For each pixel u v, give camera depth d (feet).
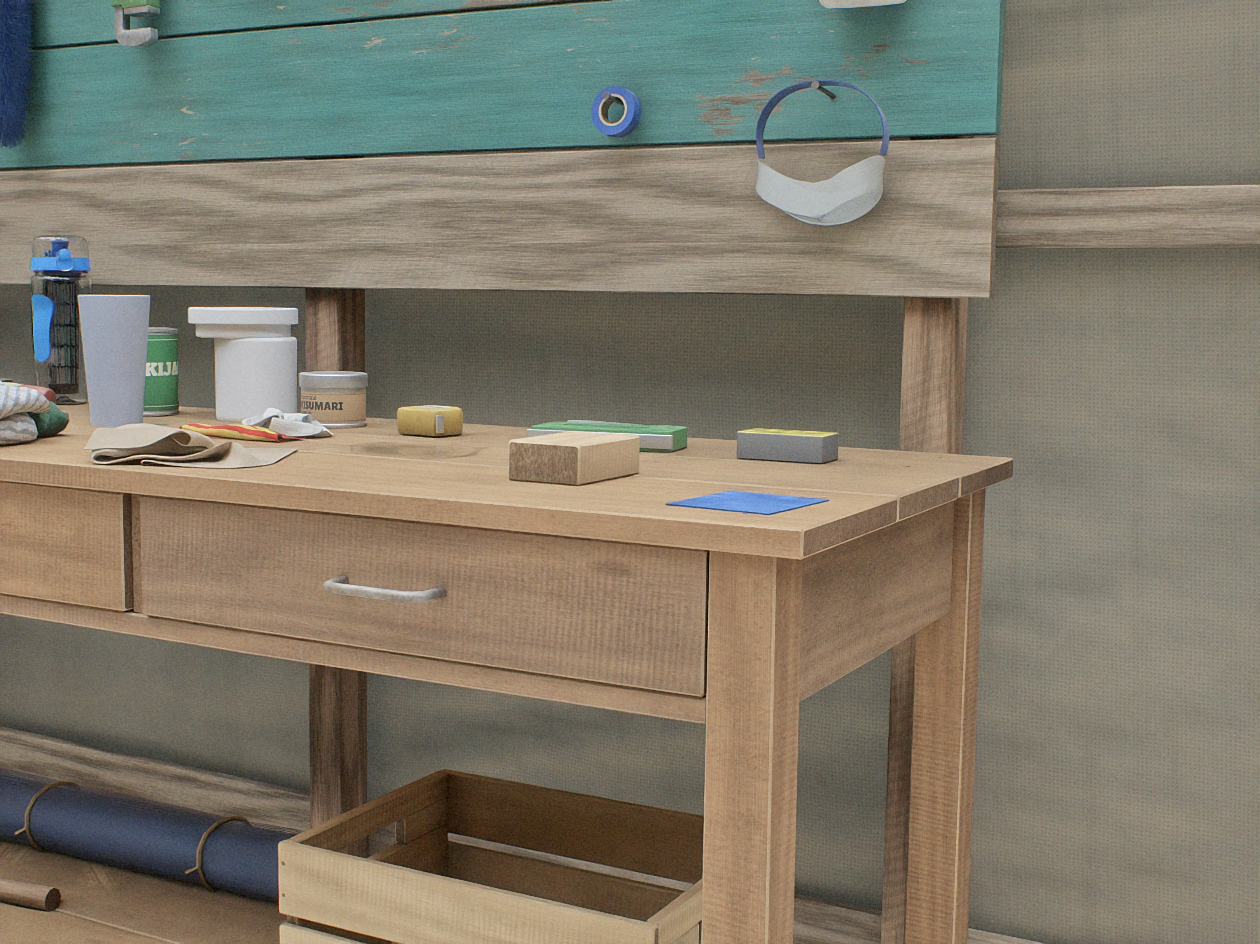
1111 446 6.290
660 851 6.055
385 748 8.148
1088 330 6.298
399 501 4.628
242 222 7.733
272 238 7.654
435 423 6.334
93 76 8.108
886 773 6.877
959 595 5.828
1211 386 6.091
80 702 9.212
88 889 6.873
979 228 6.033
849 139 6.679
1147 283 6.165
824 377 6.842
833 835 7.029
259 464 5.253
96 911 6.632
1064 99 6.231
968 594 5.820
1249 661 6.119
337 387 6.693
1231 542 6.119
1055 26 6.234
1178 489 6.186
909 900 6.035
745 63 6.417
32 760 9.264
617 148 7.238
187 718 8.801
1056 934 6.591
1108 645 6.376
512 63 6.930
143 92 7.957
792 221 6.388
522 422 7.600
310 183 7.514
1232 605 6.145
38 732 9.402
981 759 6.677
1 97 8.128
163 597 5.169
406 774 8.110
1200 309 6.080
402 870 5.382
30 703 9.409
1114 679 6.391
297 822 8.337
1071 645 6.451
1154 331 6.174
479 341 7.667
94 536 5.292
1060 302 6.339
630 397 7.306
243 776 8.650
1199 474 6.146
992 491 6.547
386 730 8.130
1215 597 6.172
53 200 8.326
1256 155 5.920
